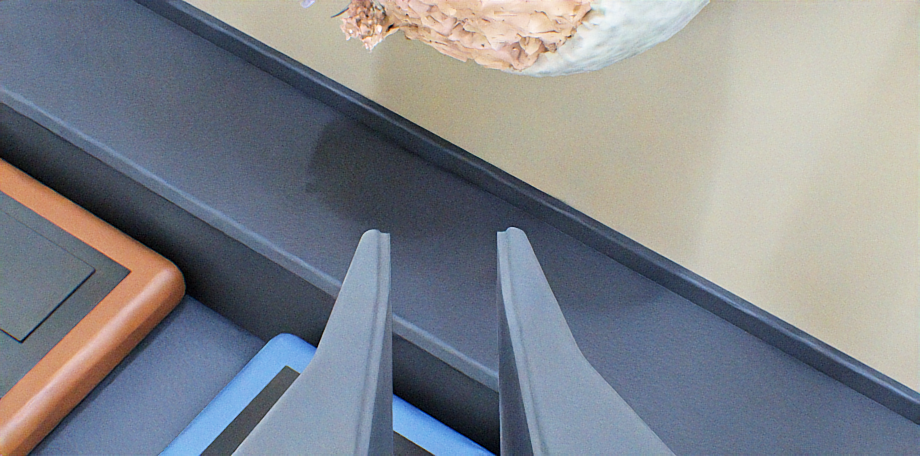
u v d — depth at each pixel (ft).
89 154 1.516
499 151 1.582
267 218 1.473
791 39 1.432
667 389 1.403
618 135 1.524
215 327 1.536
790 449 1.375
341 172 1.552
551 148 1.557
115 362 1.503
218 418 1.442
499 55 1.323
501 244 0.854
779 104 1.449
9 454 1.449
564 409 0.754
